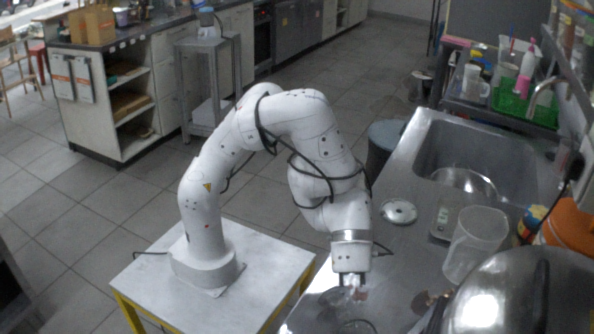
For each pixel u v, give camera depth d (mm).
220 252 850
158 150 2748
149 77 2490
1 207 2146
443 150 1539
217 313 817
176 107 2763
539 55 1892
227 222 1065
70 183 2398
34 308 1420
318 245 2017
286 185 2435
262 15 3430
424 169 1577
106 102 2197
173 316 802
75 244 1939
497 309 382
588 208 464
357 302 776
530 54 1790
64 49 2154
